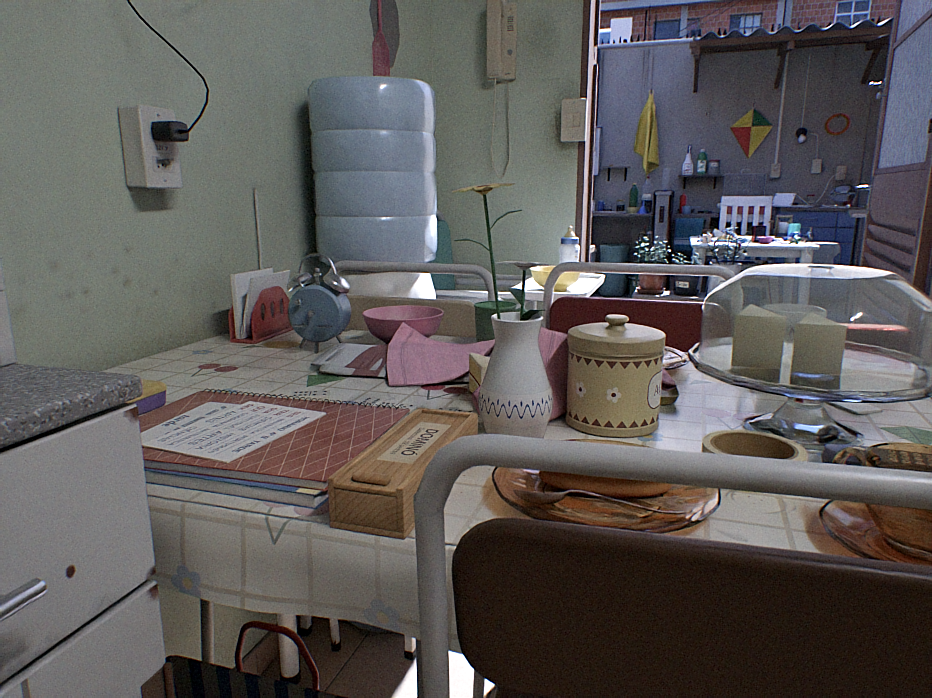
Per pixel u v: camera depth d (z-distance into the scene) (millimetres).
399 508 514
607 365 714
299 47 1463
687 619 403
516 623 435
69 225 960
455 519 550
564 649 433
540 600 425
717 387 916
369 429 693
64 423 467
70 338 974
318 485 575
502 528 417
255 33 1320
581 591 415
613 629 419
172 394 888
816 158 6131
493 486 611
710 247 4108
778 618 389
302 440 663
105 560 512
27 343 913
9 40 862
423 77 2111
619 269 1278
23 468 444
